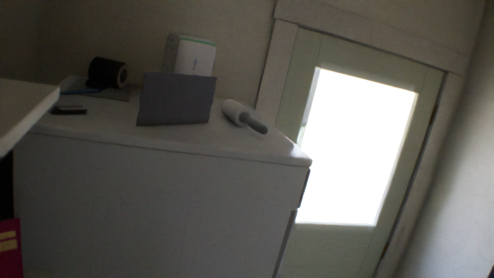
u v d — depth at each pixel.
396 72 1.590
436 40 1.595
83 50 1.206
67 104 0.817
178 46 0.952
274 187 0.833
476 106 1.633
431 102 1.702
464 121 1.698
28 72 1.102
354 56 1.506
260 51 1.388
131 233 0.772
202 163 0.766
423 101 1.685
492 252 1.436
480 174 1.569
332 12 1.390
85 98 0.907
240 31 1.342
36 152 0.660
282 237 0.886
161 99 0.795
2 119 0.320
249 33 1.354
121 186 0.732
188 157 0.753
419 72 1.626
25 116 0.346
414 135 1.734
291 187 0.846
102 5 1.176
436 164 1.839
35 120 0.387
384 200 1.819
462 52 1.662
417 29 1.548
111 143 0.700
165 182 0.756
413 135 1.732
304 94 1.499
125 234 0.769
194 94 0.863
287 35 1.376
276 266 0.912
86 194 0.716
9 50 0.881
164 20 1.253
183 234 0.808
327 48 1.462
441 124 1.737
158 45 1.276
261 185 0.822
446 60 1.619
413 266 1.891
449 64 1.631
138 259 0.797
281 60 1.402
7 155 0.991
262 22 1.353
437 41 1.599
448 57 1.617
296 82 1.472
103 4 1.176
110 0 1.178
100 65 1.042
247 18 1.333
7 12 0.809
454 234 1.664
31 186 0.677
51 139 0.661
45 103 0.427
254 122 0.905
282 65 1.409
